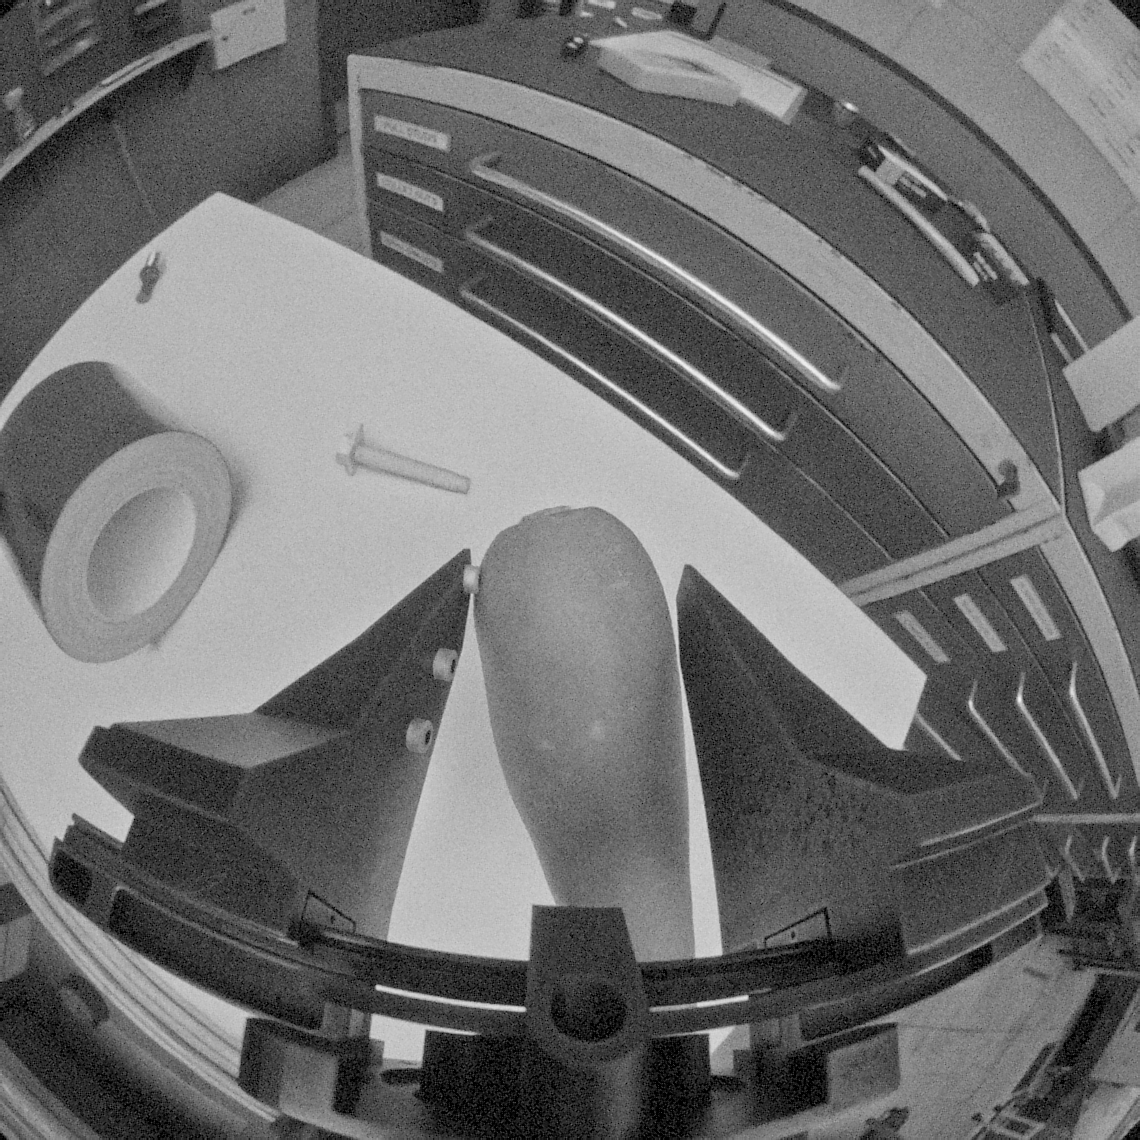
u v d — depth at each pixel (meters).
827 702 0.069
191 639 0.237
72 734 0.197
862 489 0.376
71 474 0.122
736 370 0.367
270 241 0.316
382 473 0.286
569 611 0.094
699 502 0.323
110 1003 0.296
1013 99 0.199
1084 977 1.212
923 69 0.276
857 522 0.413
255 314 0.296
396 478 0.287
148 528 0.218
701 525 0.319
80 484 0.122
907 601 0.439
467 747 0.257
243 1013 0.175
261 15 0.506
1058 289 0.415
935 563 0.380
